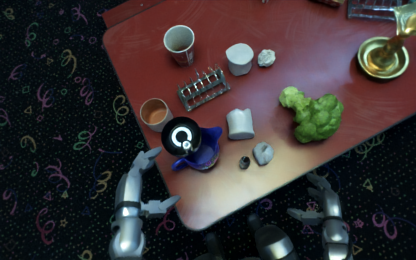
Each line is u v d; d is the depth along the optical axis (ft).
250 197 2.432
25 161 5.419
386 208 4.483
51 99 5.786
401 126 4.854
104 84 5.761
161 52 2.991
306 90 2.681
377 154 4.754
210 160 2.256
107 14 4.438
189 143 1.926
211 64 2.881
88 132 5.464
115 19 4.390
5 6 6.707
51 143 5.477
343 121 2.550
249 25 2.975
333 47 2.789
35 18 6.511
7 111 5.812
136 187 1.683
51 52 6.159
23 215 5.092
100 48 6.049
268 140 2.570
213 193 2.476
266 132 2.595
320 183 2.465
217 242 4.514
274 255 2.372
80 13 6.411
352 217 4.496
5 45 6.355
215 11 3.078
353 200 4.573
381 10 2.859
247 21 2.993
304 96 2.664
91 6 6.440
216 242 4.509
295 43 2.849
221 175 2.517
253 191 2.445
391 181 4.599
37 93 5.869
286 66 2.781
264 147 2.317
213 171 2.536
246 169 2.510
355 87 2.637
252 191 2.446
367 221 4.455
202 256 2.857
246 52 2.599
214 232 4.651
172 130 2.185
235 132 2.390
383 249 4.314
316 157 2.477
